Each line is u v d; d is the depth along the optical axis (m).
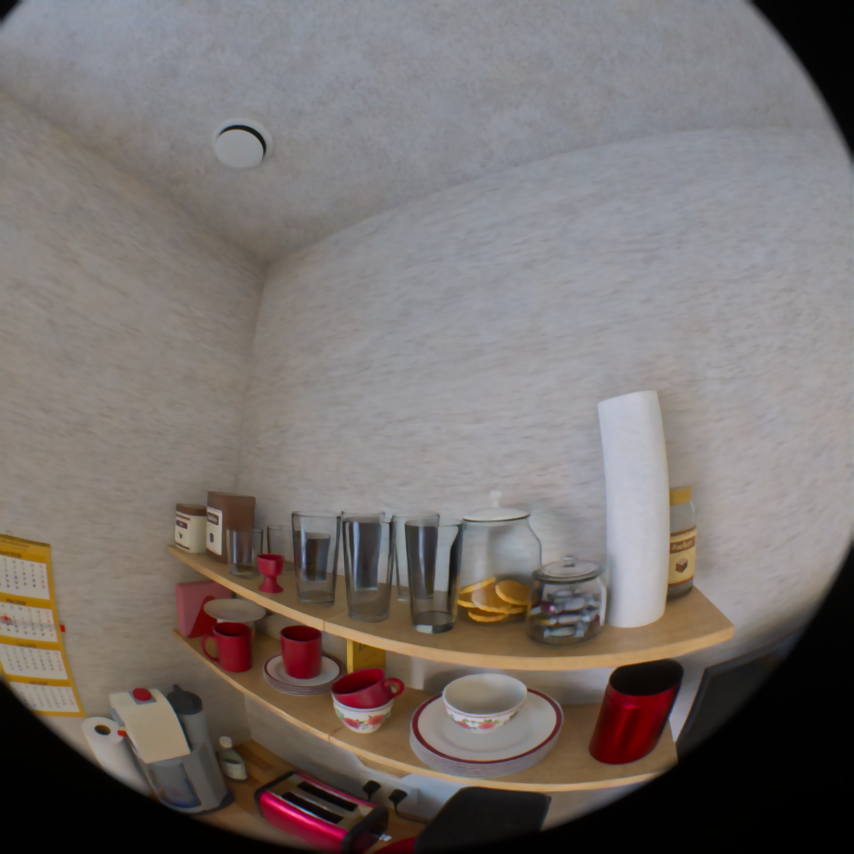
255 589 0.436
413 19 0.386
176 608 0.544
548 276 0.576
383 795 0.271
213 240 0.901
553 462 0.470
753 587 0.190
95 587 0.398
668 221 0.464
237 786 0.238
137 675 0.361
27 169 0.375
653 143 0.512
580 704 0.261
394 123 0.610
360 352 0.750
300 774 0.285
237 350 0.930
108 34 0.280
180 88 0.464
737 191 0.374
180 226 0.798
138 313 0.666
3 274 0.355
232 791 0.211
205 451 0.767
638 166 0.524
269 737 0.463
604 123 0.529
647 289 0.464
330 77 0.501
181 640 0.470
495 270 0.640
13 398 0.364
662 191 0.482
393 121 0.605
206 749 0.260
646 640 0.176
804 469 0.200
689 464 0.346
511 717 0.228
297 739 0.436
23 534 0.303
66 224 0.494
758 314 0.324
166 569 0.568
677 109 0.422
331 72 0.491
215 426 0.813
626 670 0.220
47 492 0.386
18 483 0.332
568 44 0.380
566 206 0.596
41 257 0.441
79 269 0.530
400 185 0.780
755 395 0.303
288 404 0.816
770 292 0.312
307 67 0.475
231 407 0.873
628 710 0.143
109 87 0.397
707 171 0.423
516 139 0.622
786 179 0.284
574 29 0.346
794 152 0.256
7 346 0.364
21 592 0.237
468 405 0.580
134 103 0.460
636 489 0.281
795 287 0.274
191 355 0.789
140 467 0.599
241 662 0.415
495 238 0.664
